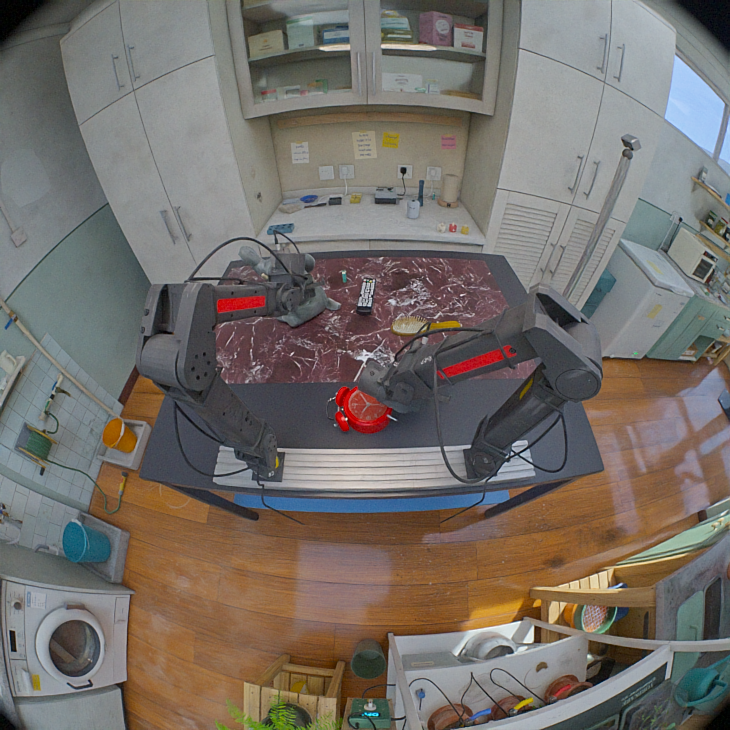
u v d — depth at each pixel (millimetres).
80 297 1234
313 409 707
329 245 1267
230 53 584
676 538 801
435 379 359
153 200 992
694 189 850
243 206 1084
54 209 856
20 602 304
